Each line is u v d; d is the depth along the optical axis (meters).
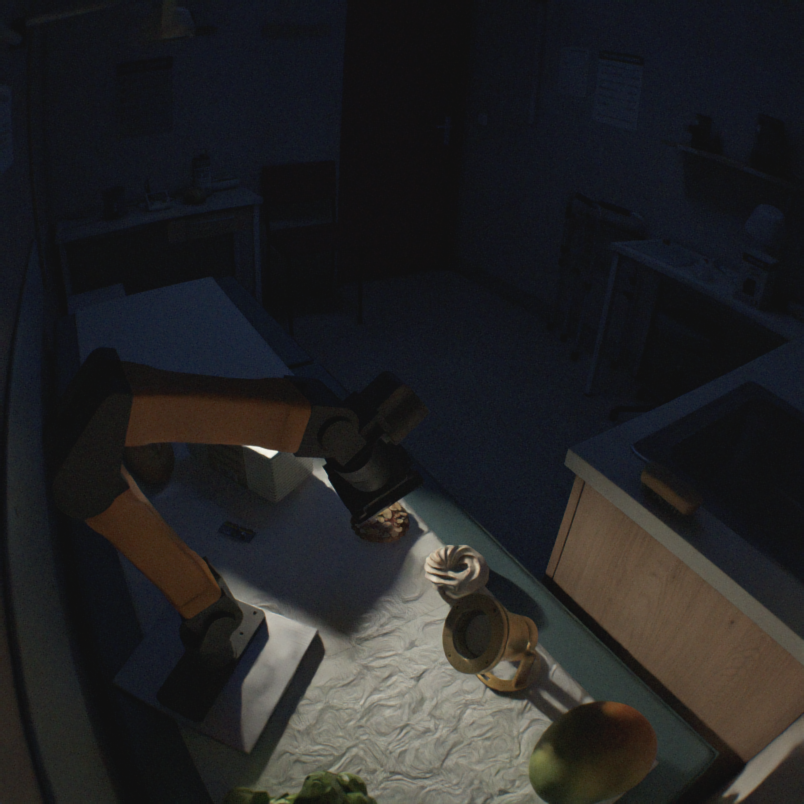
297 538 0.896
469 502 2.029
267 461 0.909
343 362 2.816
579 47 2.499
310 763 0.576
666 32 2.027
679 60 2.044
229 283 1.787
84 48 1.997
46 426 0.445
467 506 2.011
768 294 1.818
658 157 2.376
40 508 0.740
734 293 1.877
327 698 0.659
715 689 0.633
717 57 1.867
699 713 0.663
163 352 1.381
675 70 2.089
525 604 0.808
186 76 2.404
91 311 1.588
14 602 0.429
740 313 1.855
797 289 1.960
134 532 0.490
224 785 0.533
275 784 0.545
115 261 2.724
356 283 3.697
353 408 0.624
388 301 3.478
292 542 0.888
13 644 0.388
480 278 3.815
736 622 0.593
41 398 1.157
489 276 3.730
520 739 0.617
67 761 0.356
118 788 0.504
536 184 3.136
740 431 0.994
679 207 2.377
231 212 2.568
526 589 0.833
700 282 1.979
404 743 0.611
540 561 1.801
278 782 0.548
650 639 0.735
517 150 3.172
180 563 0.543
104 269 2.708
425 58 3.115
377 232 3.631
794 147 1.738
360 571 0.849
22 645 0.396
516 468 2.203
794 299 1.987
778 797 0.289
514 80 2.983
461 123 3.444
